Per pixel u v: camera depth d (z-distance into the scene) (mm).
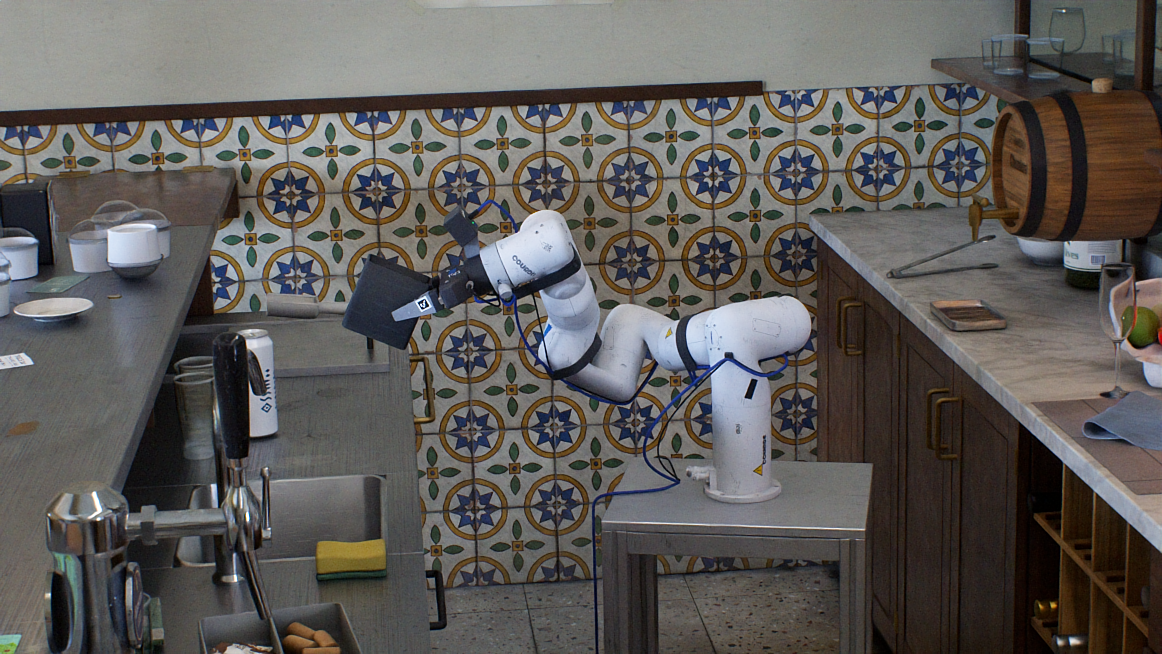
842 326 4761
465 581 5121
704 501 3337
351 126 4828
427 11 4782
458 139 4860
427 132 4849
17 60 4718
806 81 4908
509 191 4901
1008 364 3594
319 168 4844
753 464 3325
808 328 3329
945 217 4889
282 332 3919
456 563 5108
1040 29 4774
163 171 4743
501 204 4906
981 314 3891
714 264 4992
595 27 4829
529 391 5022
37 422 2762
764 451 3332
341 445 3238
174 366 3740
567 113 4870
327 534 3097
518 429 5042
